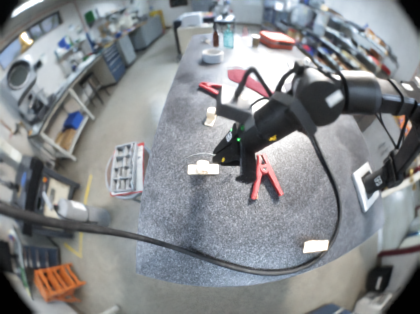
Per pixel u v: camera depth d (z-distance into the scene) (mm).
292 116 138
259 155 344
